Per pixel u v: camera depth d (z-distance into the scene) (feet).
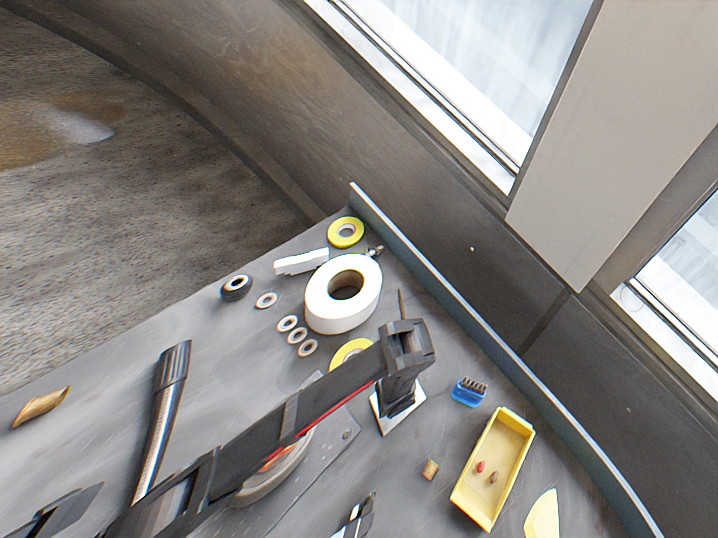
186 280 6.440
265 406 3.704
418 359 2.939
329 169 6.128
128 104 7.633
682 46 2.429
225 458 2.695
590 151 3.159
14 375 5.936
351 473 3.628
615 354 4.078
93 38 7.747
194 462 2.747
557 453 4.048
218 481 2.664
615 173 3.109
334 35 4.579
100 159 7.111
